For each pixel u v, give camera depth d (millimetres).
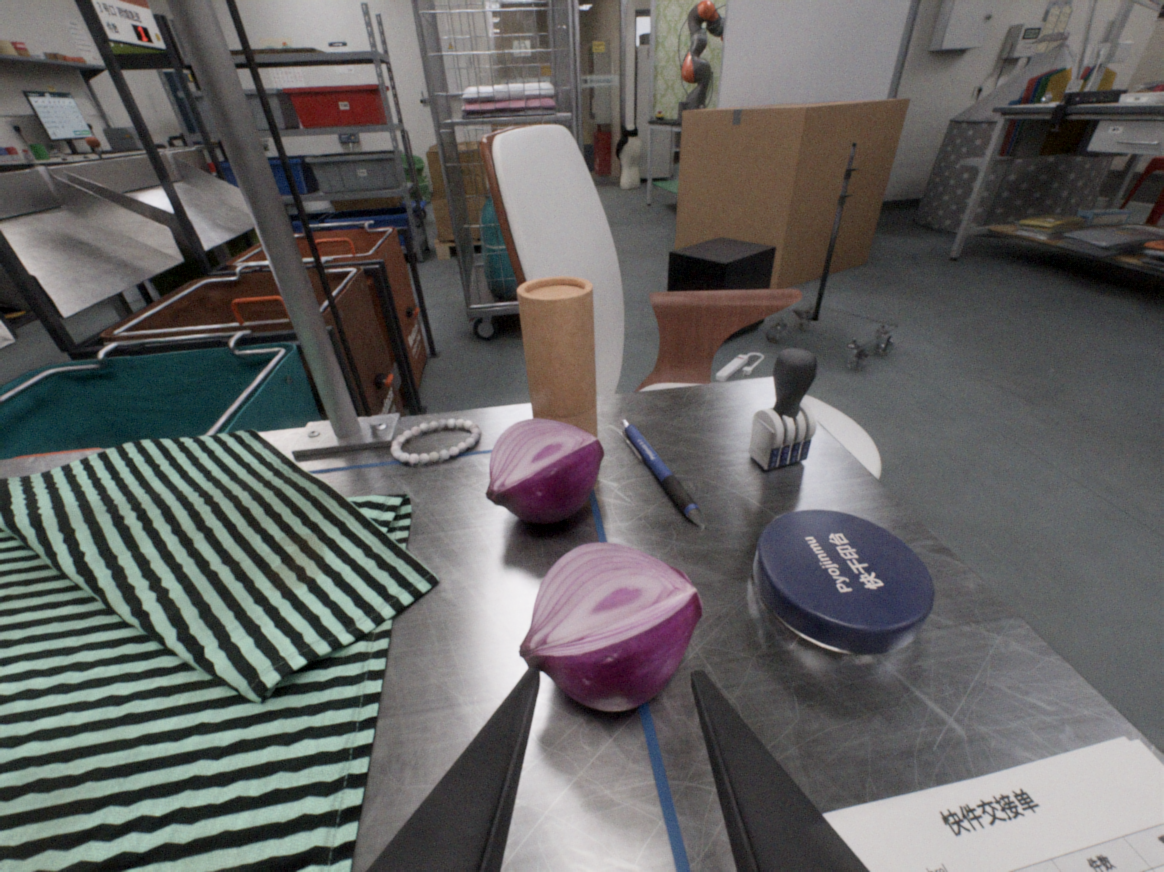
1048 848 179
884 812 189
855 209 3059
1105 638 1055
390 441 418
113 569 296
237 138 305
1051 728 216
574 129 2054
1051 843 180
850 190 2952
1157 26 5140
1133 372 1982
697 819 194
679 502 336
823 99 3681
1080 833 182
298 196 345
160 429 1109
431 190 6831
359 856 189
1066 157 3449
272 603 282
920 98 4342
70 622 283
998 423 1730
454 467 392
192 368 1046
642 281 3281
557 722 226
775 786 125
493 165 648
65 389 1022
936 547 302
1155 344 2176
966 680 234
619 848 187
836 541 280
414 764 215
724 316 1083
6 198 1268
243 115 302
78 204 1406
